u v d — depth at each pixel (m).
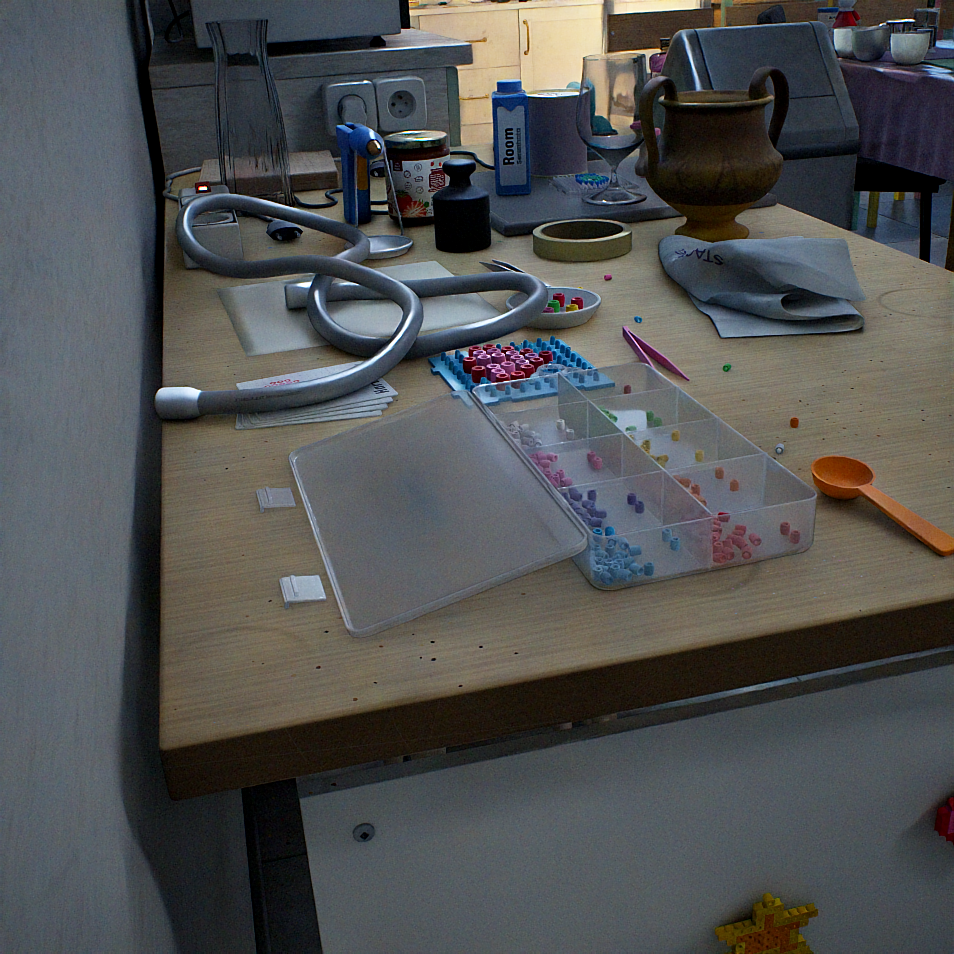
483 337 0.780
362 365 0.724
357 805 0.482
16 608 0.293
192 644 0.475
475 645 0.464
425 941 0.524
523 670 0.446
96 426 0.519
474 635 0.471
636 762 0.512
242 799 1.414
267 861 1.412
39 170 0.457
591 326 0.841
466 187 1.054
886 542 0.525
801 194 2.351
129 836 0.428
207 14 1.520
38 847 0.276
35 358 0.381
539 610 0.486
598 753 0.504
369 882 0.501
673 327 0.829
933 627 0.484
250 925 1.159
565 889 0.533
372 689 0.439
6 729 0.263
